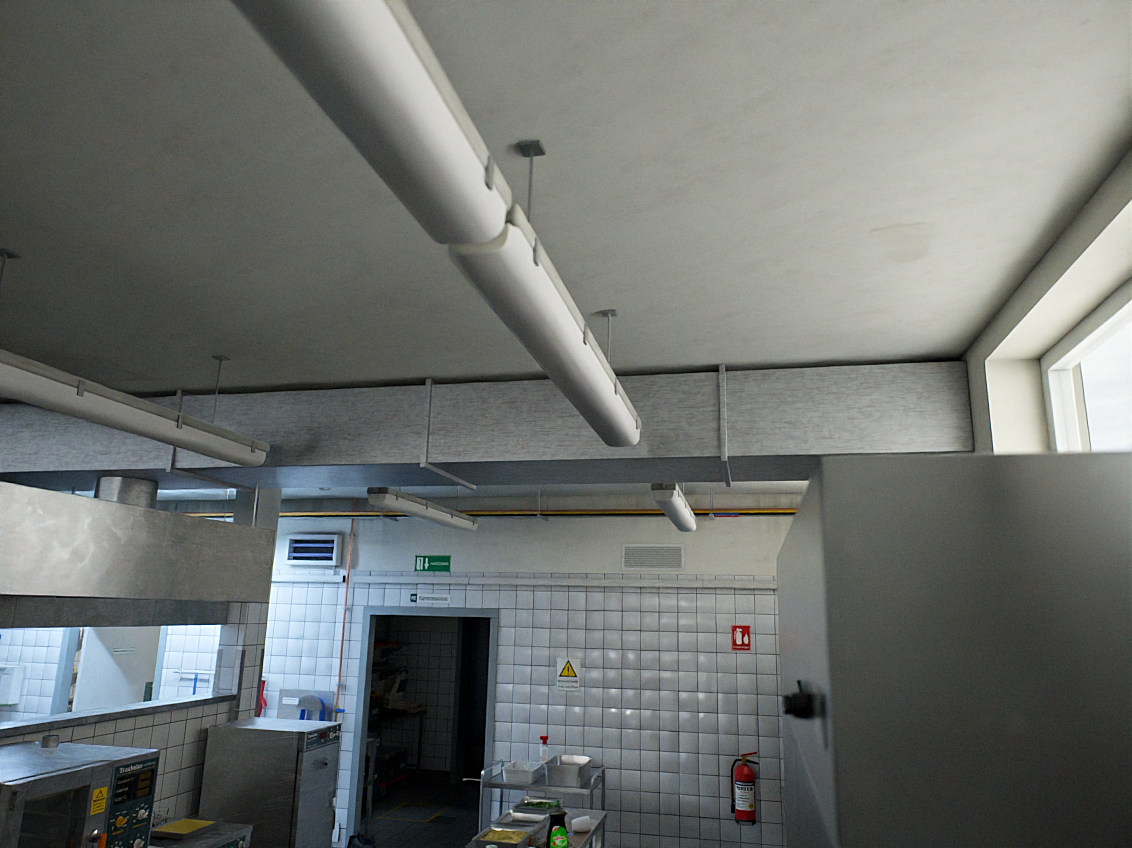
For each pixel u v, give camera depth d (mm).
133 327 2867
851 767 741
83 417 2534
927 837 715
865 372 2996
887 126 1599
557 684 6429
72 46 1422
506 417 3283
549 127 1628
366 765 8520
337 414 3466
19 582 2581
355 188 1882
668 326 2736
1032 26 1322
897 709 743
